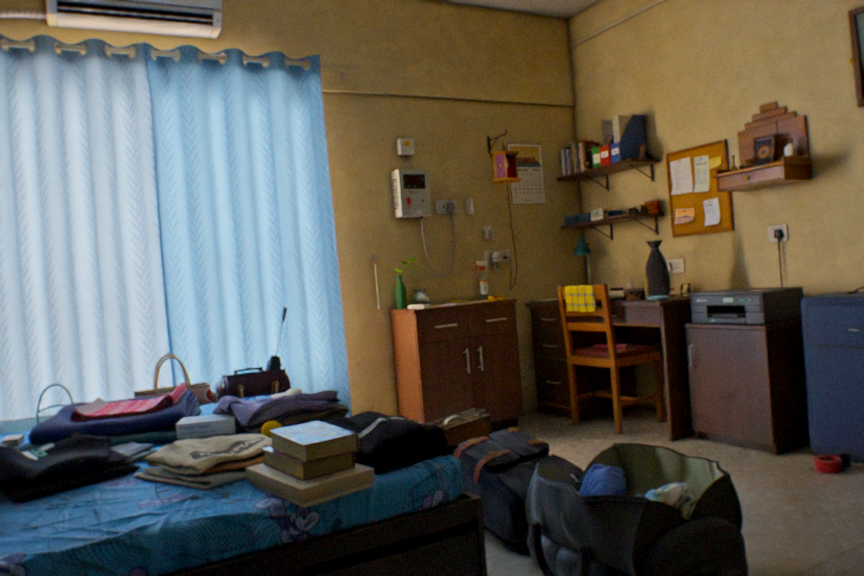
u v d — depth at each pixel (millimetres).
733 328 3269
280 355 3736
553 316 4351
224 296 3596
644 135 4259
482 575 1695
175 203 3502
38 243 3183
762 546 2171
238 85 3569
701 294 3461
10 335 3045
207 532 1401
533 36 4695
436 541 1644
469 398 3985
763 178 3330
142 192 3390
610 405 4340
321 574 1503
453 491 1686
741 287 3744
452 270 4355
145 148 3367
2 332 3046
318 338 3841
